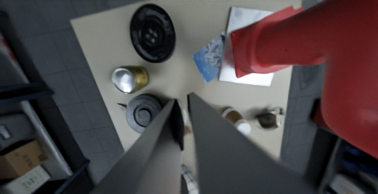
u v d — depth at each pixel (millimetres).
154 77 372
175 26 325
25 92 1125
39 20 930
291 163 1460
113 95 390
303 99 1175
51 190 1207
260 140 457
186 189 270
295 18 175
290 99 1174
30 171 1066
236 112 361
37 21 932
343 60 122
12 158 900
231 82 379
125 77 262
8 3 891
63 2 892
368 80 111
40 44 987
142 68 323
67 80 1090
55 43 986
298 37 162
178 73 368
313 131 1304
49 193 1177
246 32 281
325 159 1443
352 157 1149
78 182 1325
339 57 125
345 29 115
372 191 1039
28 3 892
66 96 1142
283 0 307
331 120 150
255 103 405
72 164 1434
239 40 305
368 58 107
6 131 848
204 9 312
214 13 316
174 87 383
